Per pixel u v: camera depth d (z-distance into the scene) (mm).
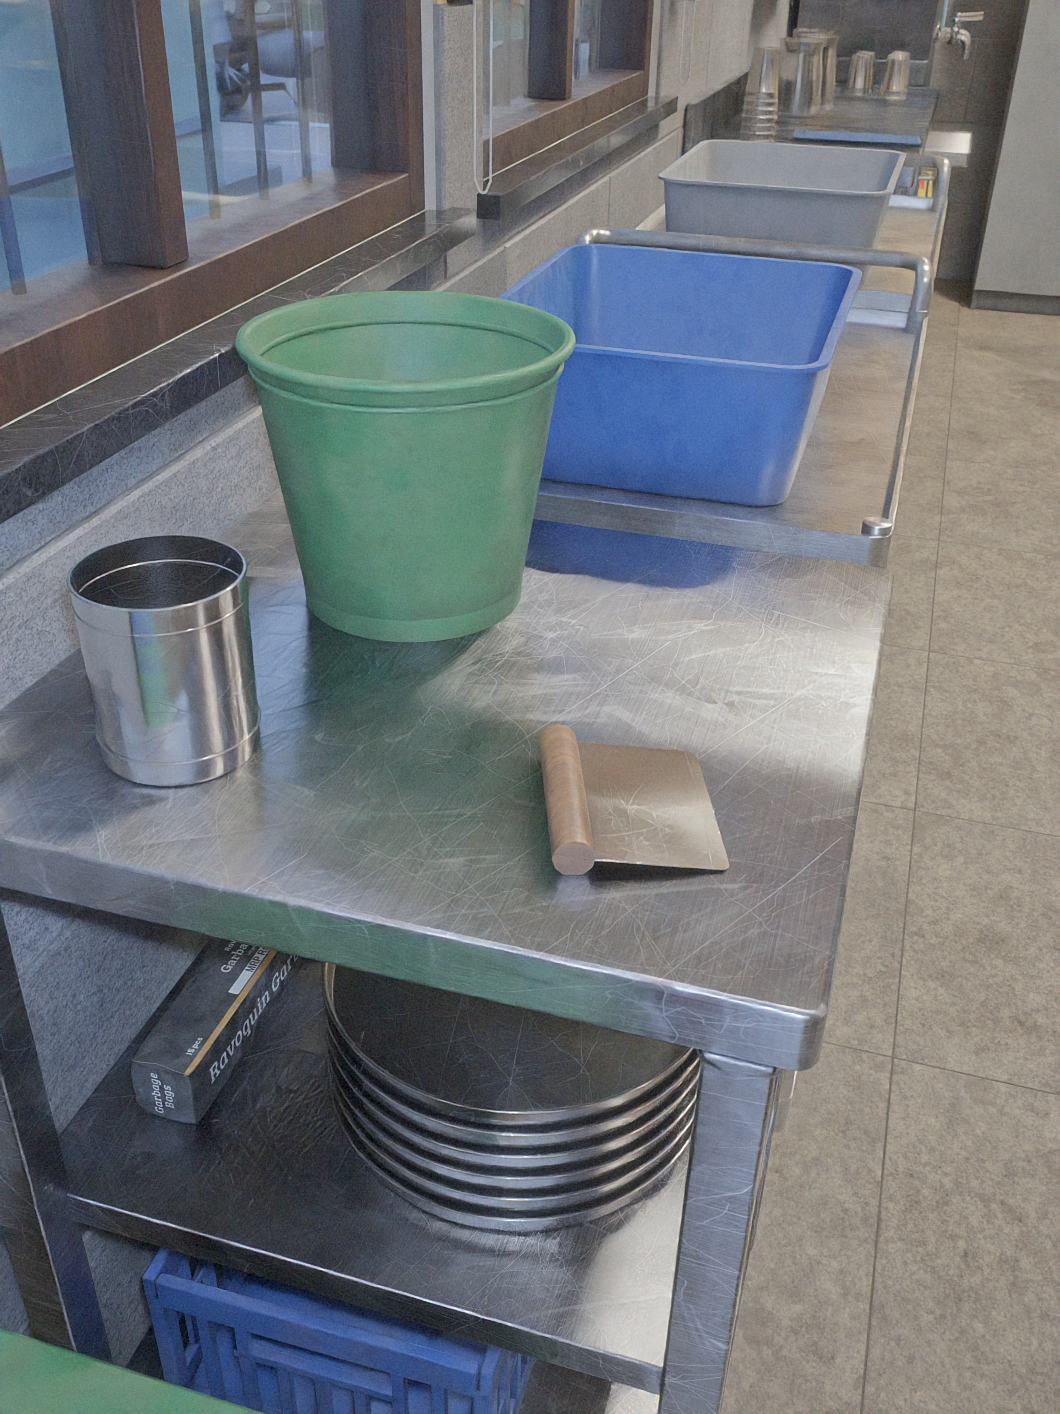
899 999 1867
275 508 1153
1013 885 2092
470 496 886
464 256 1674
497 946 673
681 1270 755
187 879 715
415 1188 975
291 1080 1064
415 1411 1151
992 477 3616
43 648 956
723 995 645
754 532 1146
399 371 1029
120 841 741
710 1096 679
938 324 4965
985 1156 1633
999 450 3801
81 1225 1152
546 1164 907
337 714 861
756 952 671
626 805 766
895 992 1879
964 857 2152
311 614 982
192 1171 986
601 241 1861
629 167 2453
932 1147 1644
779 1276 1484
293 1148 1006
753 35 3574
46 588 947
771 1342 1415
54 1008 1051
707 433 1192
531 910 696
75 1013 1083
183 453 1105
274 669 910
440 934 680
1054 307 5098
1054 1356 1407
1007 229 4970
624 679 907
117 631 733
